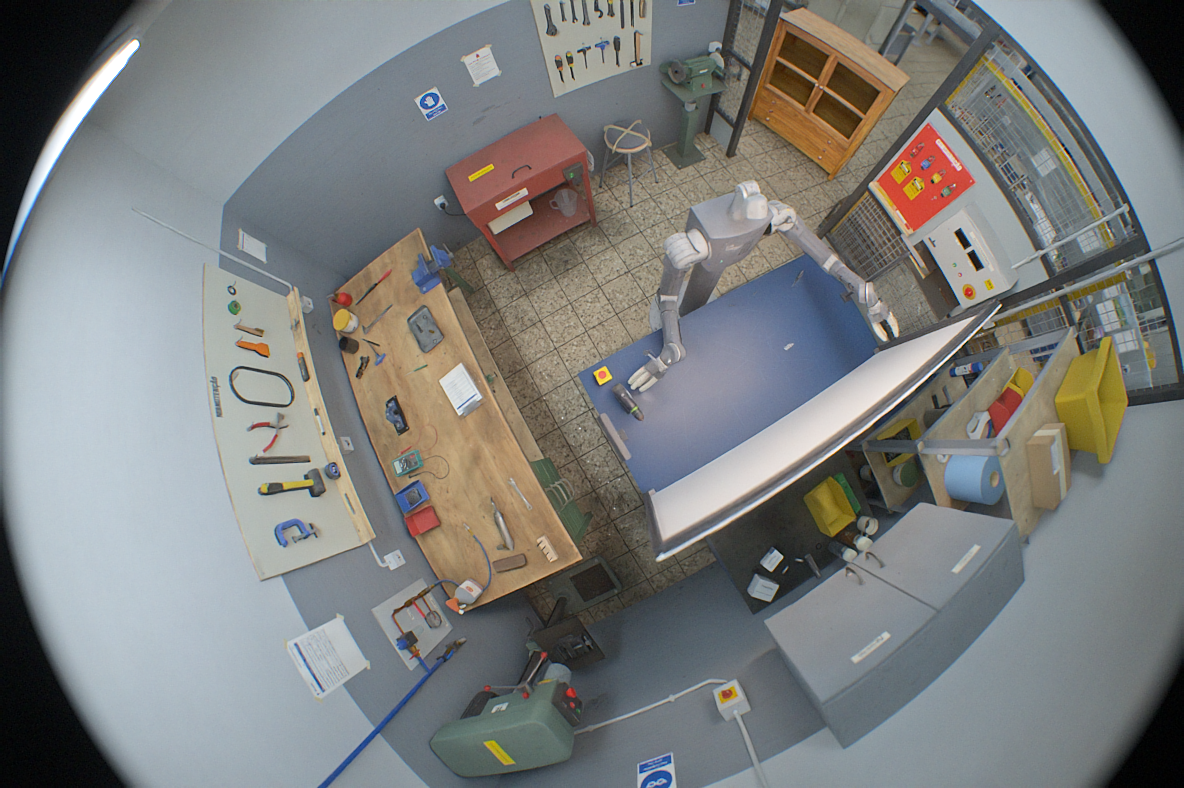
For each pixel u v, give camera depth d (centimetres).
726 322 187.4
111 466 32.7
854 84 190.0
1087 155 134.7
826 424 117.4
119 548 27.7
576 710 104.8
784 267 189.1
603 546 247.8
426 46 107.1
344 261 204.6
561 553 161.2
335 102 104.9
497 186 182.2
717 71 181.0
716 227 123.9
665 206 270.5
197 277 82.5
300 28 59.5
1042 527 66.9
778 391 182.7
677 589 231.0
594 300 265.1
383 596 124.0
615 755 100.1
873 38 211.4
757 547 155.3
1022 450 70.8
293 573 87.5
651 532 104.7
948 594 63.4
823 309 185.8
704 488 135.4
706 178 271.9
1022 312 110.6
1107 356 49.8
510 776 101.3
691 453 181.9
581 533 196.7
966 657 56.5
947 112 87.0
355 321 174.3
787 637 94.3
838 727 59.5
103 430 32.0
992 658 48.6
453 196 217.6
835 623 86.4
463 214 227.9
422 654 121.1
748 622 151.2
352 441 159.6
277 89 76.9
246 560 71.1
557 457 255.3
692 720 104.4
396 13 81.8
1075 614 33.2
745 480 114.2
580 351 261.8
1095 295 142.5
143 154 41.2
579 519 208.0
